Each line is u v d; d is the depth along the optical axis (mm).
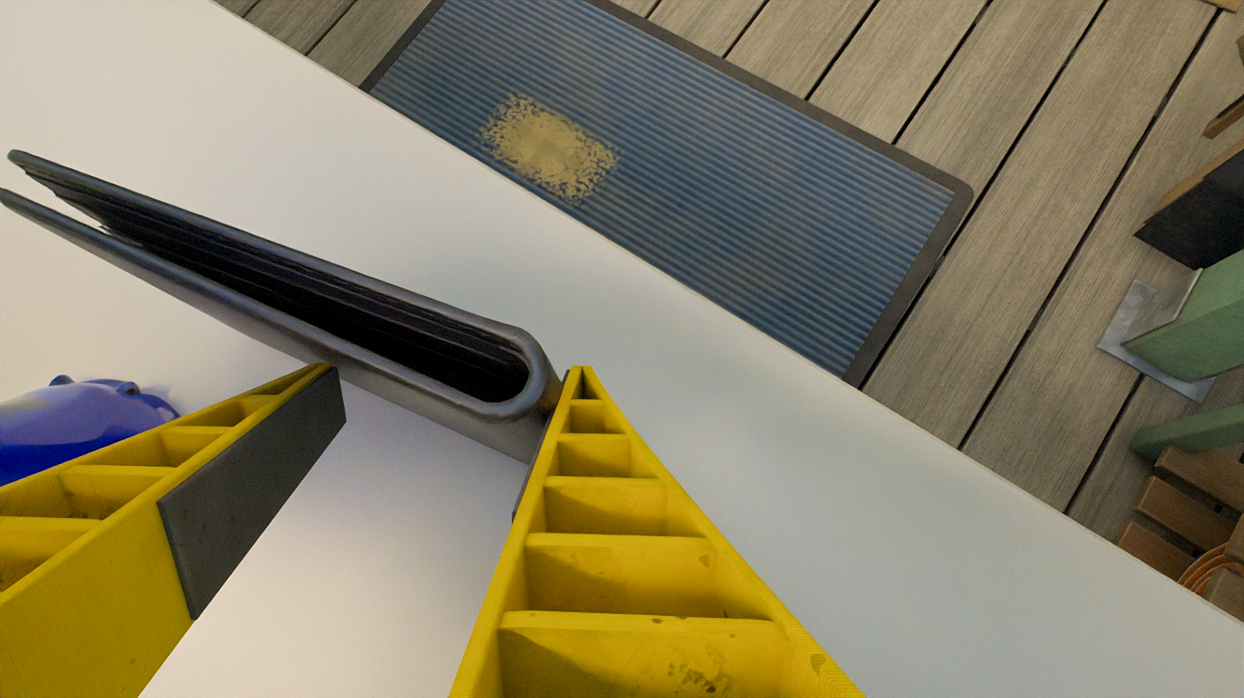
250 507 116
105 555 87
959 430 952
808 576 185
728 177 1069
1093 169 1037
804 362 201
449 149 228
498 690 71
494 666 69
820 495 191
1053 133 1057
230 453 110
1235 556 661
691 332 205
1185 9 1097
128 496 103
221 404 126
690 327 206
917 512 188
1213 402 937
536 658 71
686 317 207
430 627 189
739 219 1050
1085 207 1023
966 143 1063
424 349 143
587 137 1106
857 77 1107
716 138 1089
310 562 196
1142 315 948
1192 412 936
